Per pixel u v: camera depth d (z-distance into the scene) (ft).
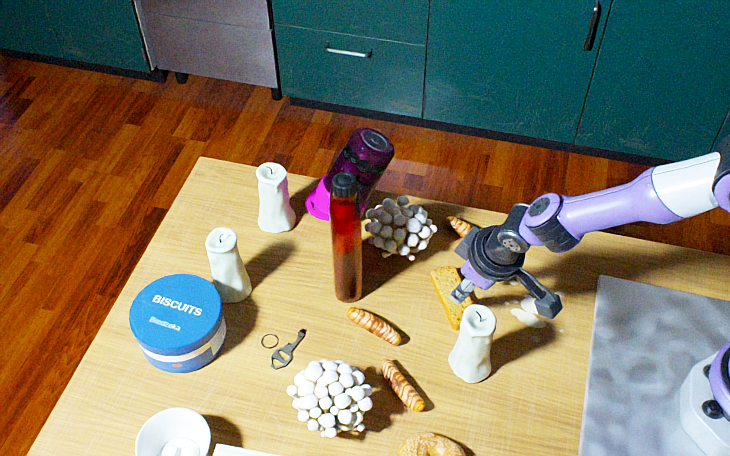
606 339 3.473
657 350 3.430
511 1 7.198
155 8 8.525
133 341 3.591
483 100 8.141
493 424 3.280
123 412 3.354
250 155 8.724
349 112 9.105
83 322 7.286
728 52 6.982
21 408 6.711
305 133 8.945
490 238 3.030
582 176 8.398
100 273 7.665
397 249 3.839
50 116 9.238
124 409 3.363
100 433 3.292
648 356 3.411
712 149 7.807
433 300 3.706
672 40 7.045
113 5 8.572
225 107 9.277
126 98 9.427
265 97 9.383
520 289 3.738
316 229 4.016
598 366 3.384
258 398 3.384
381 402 3.359
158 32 8.783
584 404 3.303
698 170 2.333
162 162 8.680
